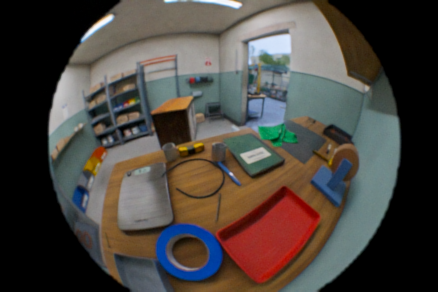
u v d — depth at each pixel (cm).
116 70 135.2
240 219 17.4
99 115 149.5
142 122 247.0
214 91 304.7
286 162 34.6
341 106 64.0
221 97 313.6
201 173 31.4
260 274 7.9
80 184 57.5
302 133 53.8
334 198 17.2
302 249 10.4
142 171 28.0
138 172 27.4
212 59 248.7
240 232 16.8
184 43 190.3
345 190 18.7
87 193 60.8
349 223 6.5
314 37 50.1
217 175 30.9
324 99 81.7
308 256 8.1
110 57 99.9
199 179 29.5
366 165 12.4
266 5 56.5
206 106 318.3
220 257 11.1
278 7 50.3
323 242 9.3
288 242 12.9
